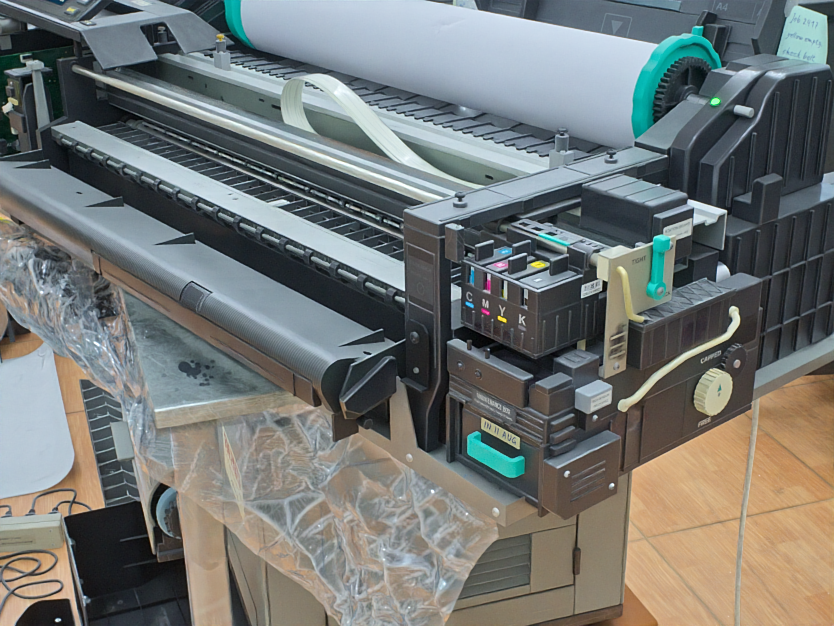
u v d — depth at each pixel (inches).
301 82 45.80
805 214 38.52
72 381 104.53
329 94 43.29
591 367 31.32
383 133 42.36
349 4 50.31
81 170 53.54
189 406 39.40
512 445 32.42
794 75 37.62
